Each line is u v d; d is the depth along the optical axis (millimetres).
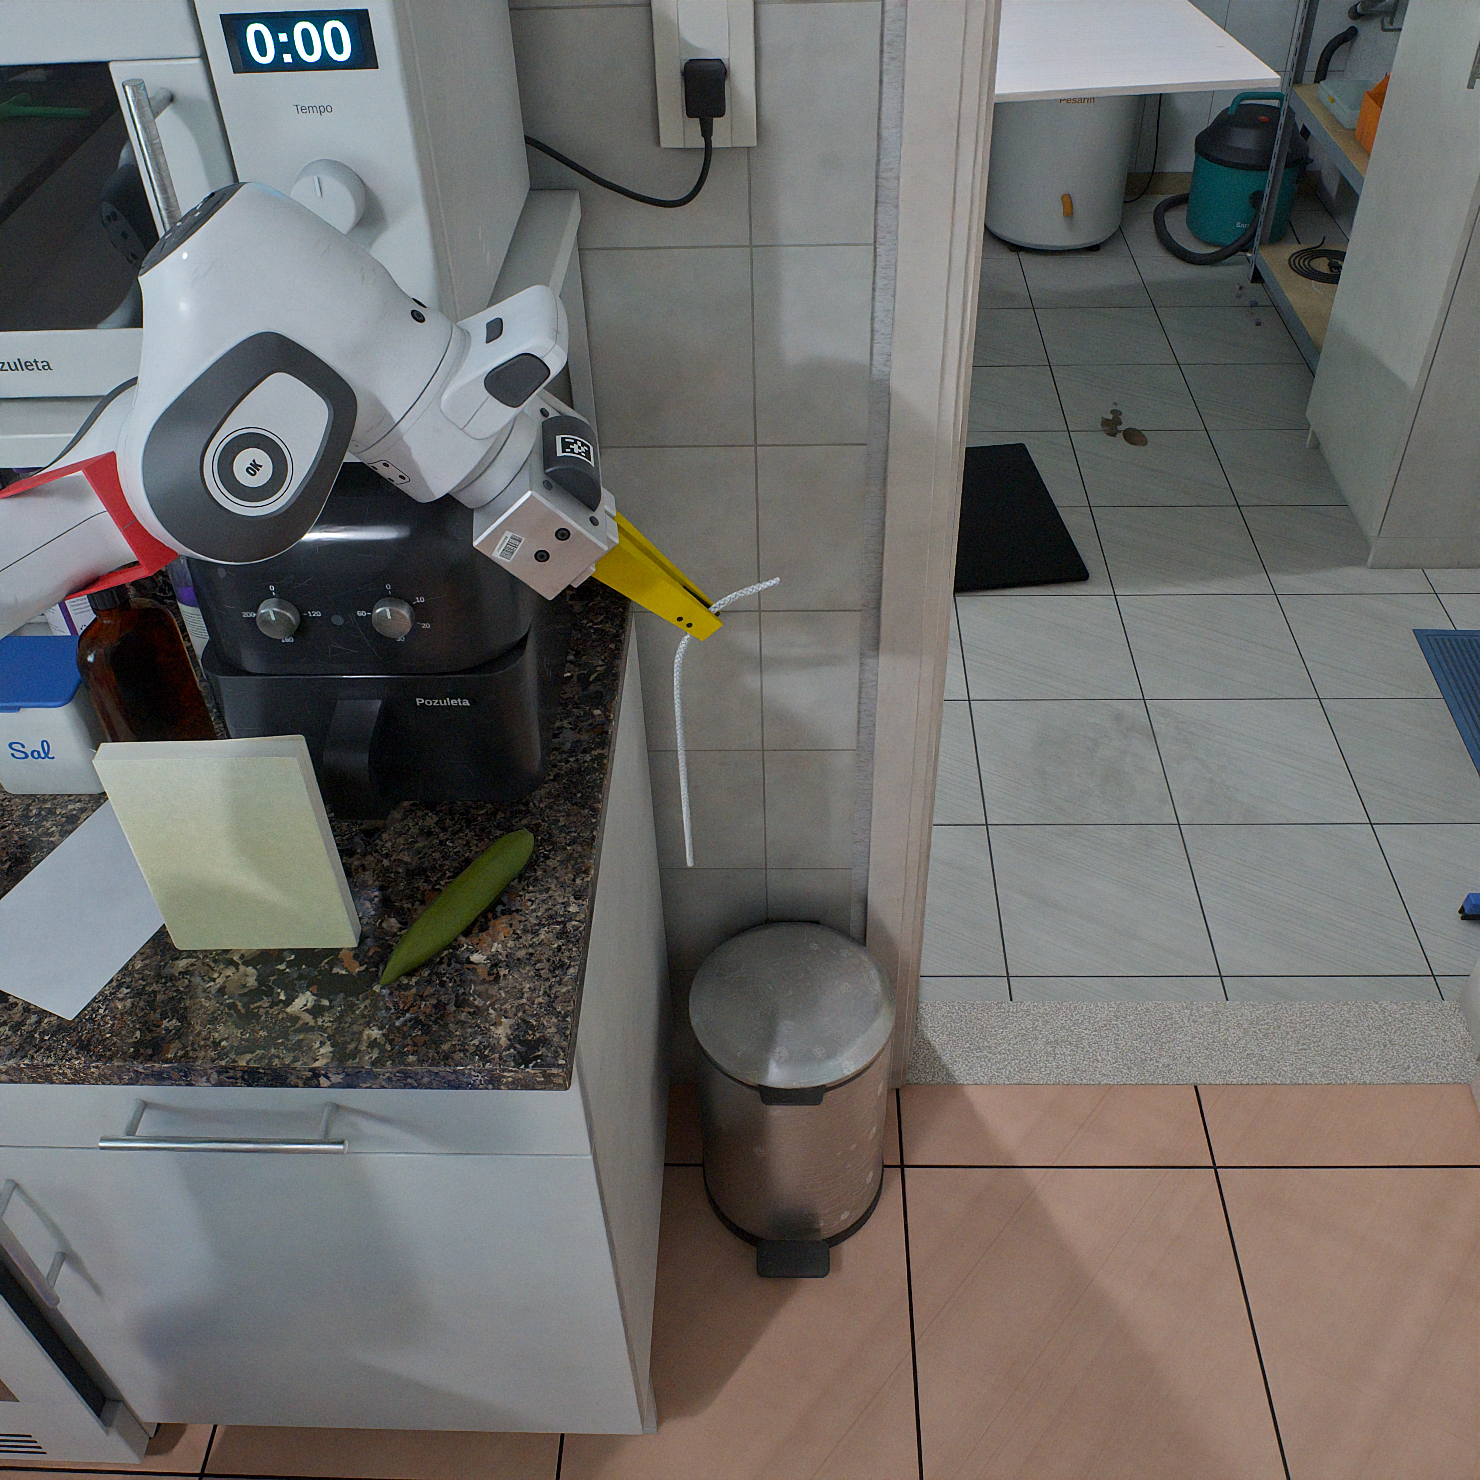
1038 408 3540
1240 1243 1898
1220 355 3718
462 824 1258
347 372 704
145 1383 1541
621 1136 1398
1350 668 2770
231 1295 1396
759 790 1700
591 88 1170
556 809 1269
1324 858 2405
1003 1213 1943
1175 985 2219
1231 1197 1949
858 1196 1874
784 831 1745
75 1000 1124
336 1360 1486
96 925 1182
